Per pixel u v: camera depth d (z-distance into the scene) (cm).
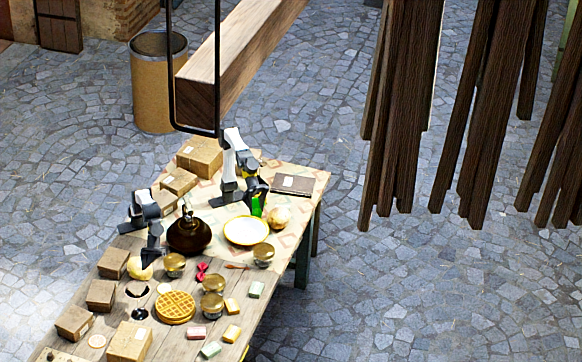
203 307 372.3
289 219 420.8
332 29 755.3
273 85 676.8
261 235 417.3
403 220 557.4
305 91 672.4
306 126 635.1
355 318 490.0
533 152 110.5
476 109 107.5
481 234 550.3
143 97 599.5
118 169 585.9
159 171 586.1
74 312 367.0
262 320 485.9
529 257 535.6
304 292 503.7
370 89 115.8
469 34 763.6
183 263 391.7
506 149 625.7
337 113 650.5
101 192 566.4
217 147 456.3
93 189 568.4
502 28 98.3
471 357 470.6
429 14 100.3
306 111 650.1
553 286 516.3
